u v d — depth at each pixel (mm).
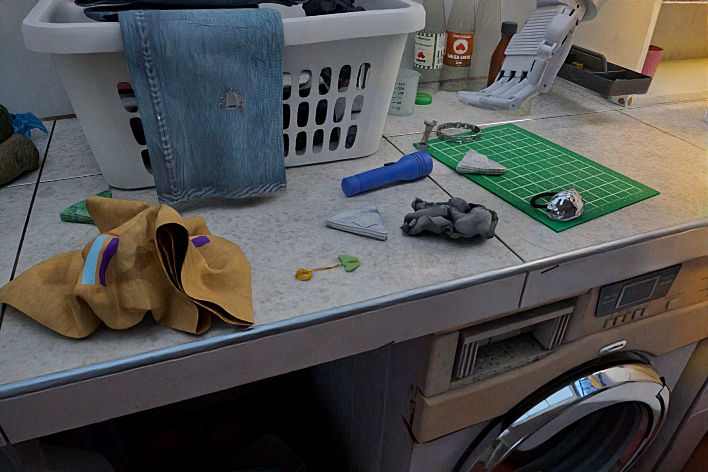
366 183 674
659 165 803
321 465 1361
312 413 1422
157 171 580
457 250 579
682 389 1027
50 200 643
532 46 567
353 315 494
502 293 564
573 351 732
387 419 820
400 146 826
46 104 866
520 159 792
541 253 580
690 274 767
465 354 639
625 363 798
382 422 842
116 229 494
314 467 1355
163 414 1342
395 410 777
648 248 633
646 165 800
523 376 714
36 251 549
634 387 789
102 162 645
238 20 565
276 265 544
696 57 1403
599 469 982
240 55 573
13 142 680
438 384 657
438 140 844
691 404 1013
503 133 883
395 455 815
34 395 402
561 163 785
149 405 453
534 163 781
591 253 591
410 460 754
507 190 702
